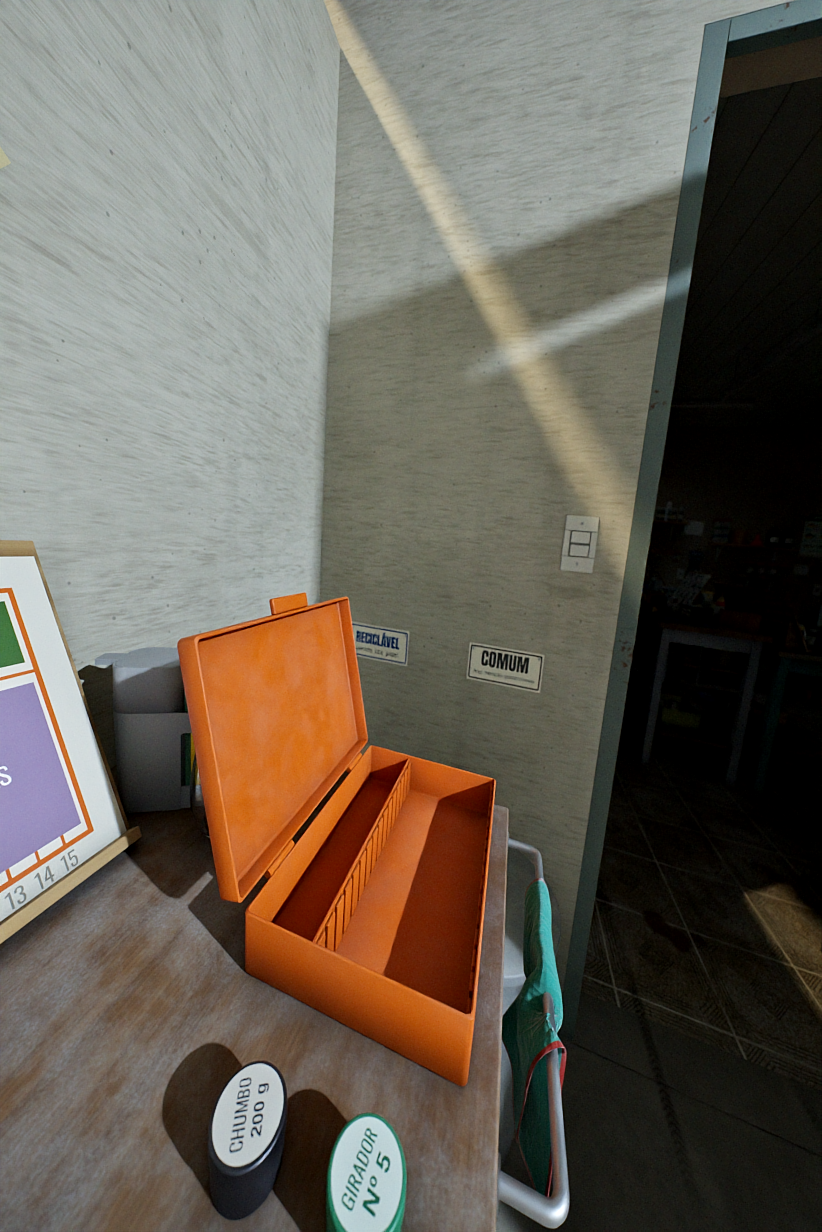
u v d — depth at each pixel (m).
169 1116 0.244
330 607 0.560
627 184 0.816
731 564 4.752
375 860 0.438
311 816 0.513
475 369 0.954
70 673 0.436
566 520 0.920
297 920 0.370
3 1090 0.248
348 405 1.071
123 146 0.515
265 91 0.748
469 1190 0.227
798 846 1.930
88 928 0.349
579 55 0.819
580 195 0.845
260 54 0.726
